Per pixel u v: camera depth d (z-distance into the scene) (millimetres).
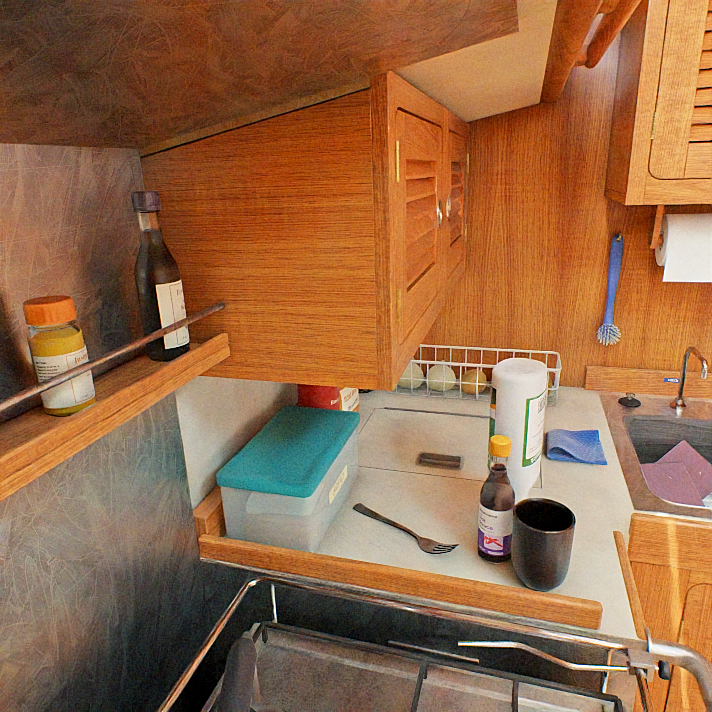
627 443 1087
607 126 1181
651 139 917
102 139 537
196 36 322
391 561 786
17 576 505
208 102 486
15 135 449
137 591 672
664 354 1292
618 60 1128
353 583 738
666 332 1276
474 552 798
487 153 1265
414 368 1368
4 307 476
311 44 387
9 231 476
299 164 580
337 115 553
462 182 1218
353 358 633
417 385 1372
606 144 1192
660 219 1054
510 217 1294
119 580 639
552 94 1060
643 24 887
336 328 627
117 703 648
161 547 713
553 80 883
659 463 1132
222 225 628
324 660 699
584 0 455
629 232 1233
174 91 427
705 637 840
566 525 715
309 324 635
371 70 505
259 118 577
